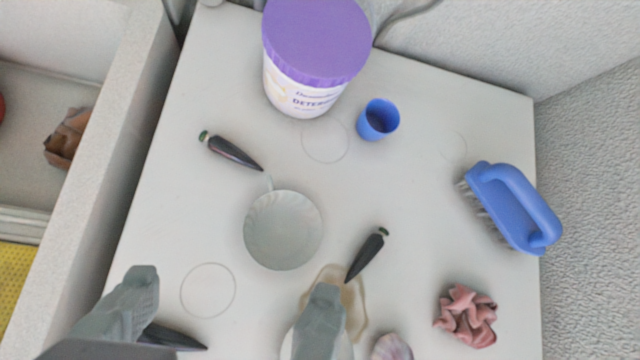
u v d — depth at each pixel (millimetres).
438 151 448
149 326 296
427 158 440
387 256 392
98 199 322
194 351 305
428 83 472
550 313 465
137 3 374
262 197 330
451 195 437
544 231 371
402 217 409
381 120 430
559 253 471
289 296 351
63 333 310
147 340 289
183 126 364
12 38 490
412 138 442
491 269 426
